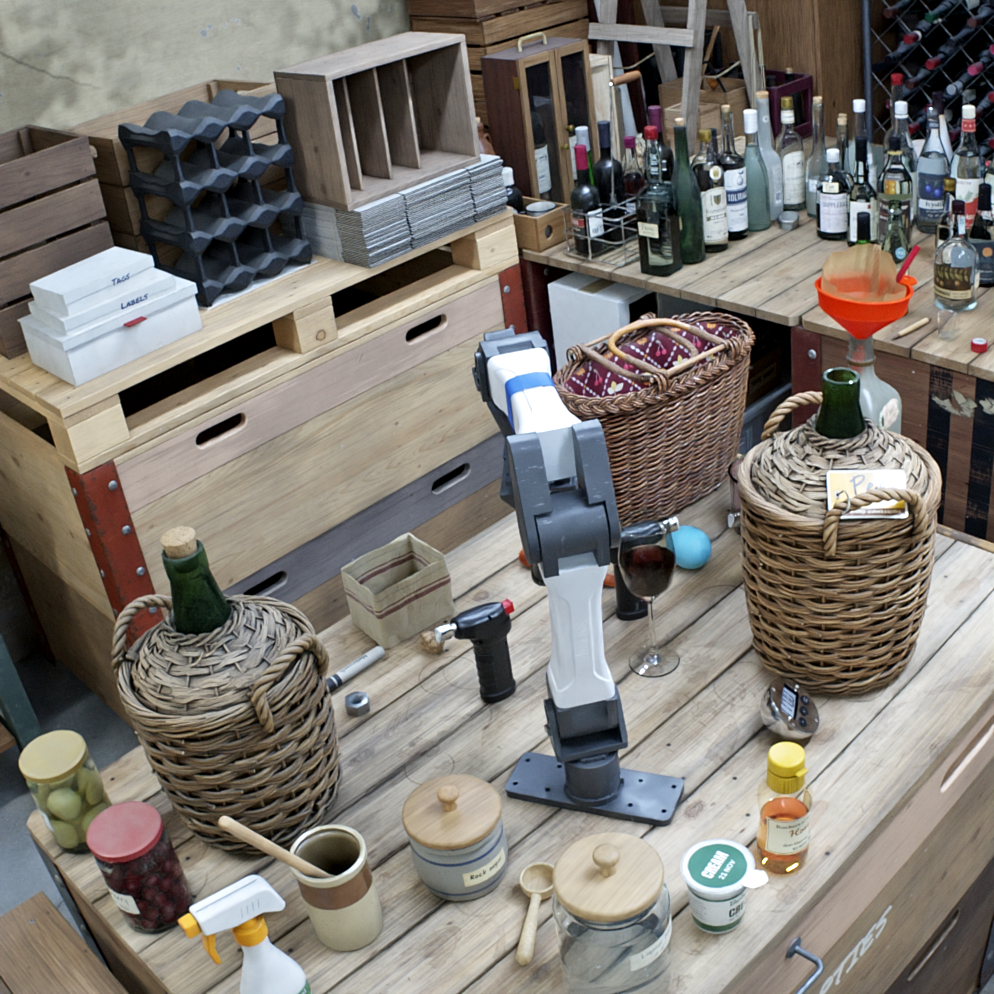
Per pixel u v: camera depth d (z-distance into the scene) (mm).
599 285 2919
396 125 2726
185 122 2463
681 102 3131
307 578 2783
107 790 1486
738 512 1614
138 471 2378
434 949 1225
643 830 1336
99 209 2499
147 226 2597
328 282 2593
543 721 1515
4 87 2731
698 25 3061
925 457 1428
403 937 1243
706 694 1519
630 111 3570
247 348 3109
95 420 2277
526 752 1471
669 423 1757
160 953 1250
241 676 1267
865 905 1363
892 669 1458
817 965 1210
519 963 1197
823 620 1399
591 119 3125
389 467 2857
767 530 1393
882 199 2615
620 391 1884
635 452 1769
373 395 2758
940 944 1694
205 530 2538
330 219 2653
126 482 2365
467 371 2944
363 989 1188
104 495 2334
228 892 1071
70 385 2304
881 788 1337
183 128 2437
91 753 2863
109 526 2362
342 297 3331
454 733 1515
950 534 1784
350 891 1189
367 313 2738
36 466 2492
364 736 1529
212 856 1372
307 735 1328
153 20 2953
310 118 2527
